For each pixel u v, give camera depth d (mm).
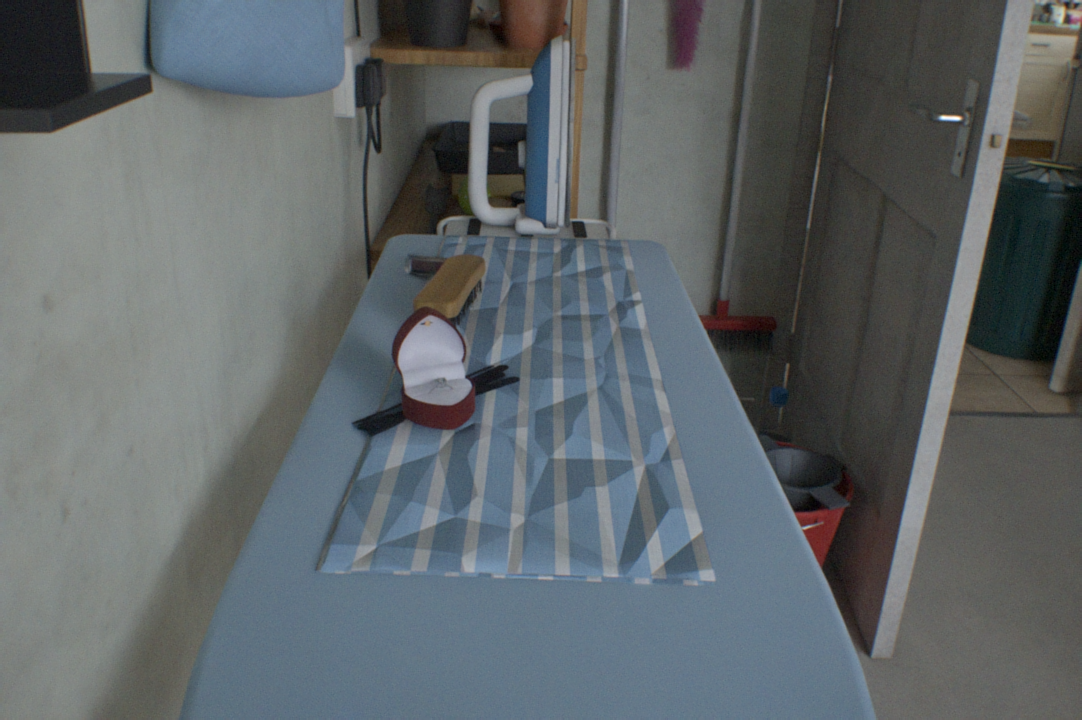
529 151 1249
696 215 2411
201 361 694
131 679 572
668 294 1068
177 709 654
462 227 1322
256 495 850
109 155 529
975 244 1454
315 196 1070
